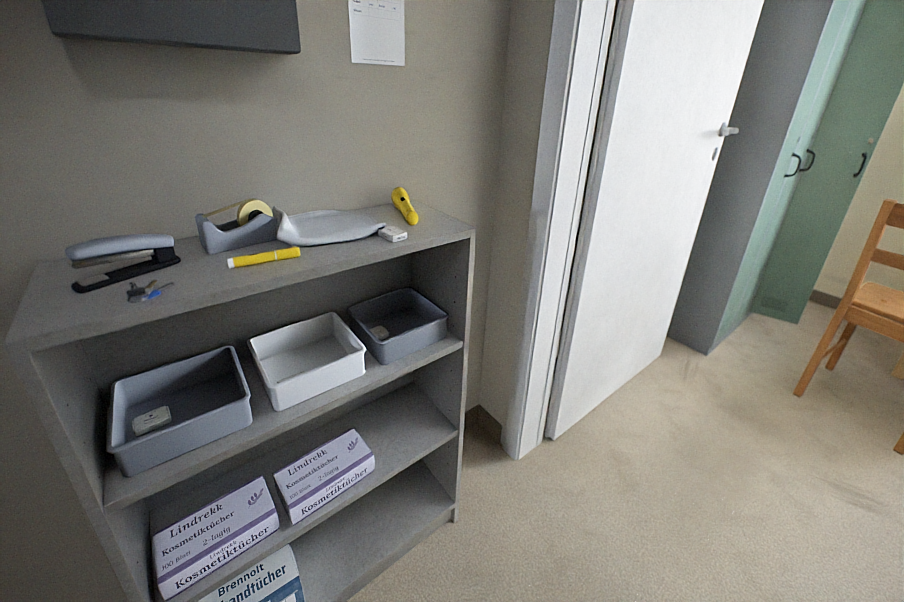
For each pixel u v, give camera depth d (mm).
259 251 741
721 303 2078
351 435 1044
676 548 1263
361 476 986
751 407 1850
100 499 602
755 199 1865
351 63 885
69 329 502
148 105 690
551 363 1440
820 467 1565
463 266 959
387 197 1058
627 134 1210
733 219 1954
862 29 1883
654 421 1746
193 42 632
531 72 1102
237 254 725
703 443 1647
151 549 829
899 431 1754
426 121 1058
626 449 1603
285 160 863
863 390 1992
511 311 1382
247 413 739
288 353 945
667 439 1658
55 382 545
